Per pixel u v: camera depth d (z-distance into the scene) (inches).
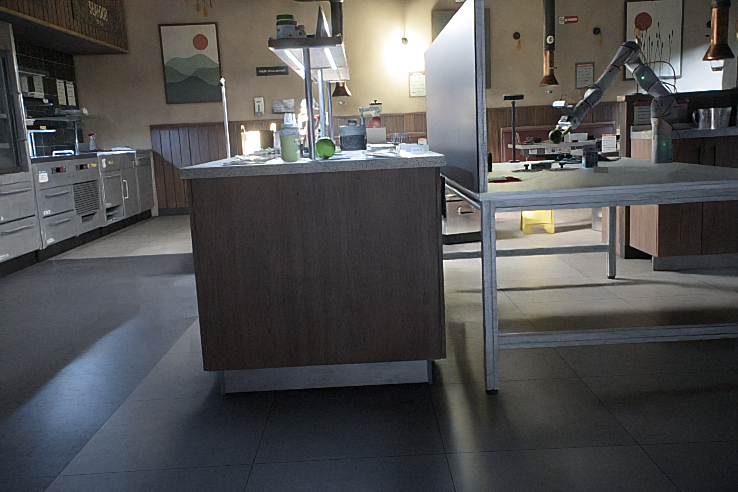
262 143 171.22
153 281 202.20
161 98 367.66
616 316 142.84
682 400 99.60
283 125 106.99
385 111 370.10
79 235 280.24
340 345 109.01
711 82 369.87
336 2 325.13
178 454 90.43
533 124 371.68
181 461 88.43
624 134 195.06
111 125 369.61
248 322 108.31
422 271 107.27
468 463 83.98
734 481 77.46
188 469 86.20
